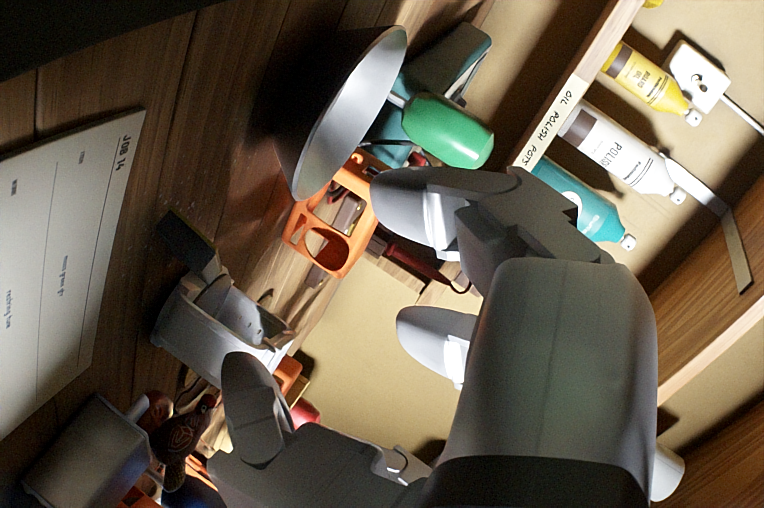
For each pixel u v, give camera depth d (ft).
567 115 1.604
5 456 0.518
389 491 0.351
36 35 0.250
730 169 1.878
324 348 3.378
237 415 0.442
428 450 3.502
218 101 0.558
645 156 1.738
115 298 0.597
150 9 0.327
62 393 0.588
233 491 0.379
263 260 1.151
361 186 0.984
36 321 0.445
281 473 0.381
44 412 0.566
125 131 0.422
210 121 0.569
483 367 0.317
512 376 0.302
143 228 0.569
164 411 0.900
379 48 0.813
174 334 0.695
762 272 1.499
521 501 0.232
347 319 3.163
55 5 0.249
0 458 0.508
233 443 0.441
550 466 0.245
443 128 1.009
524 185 0.504
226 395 0.472
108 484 0.615
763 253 1.545
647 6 1.581
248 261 1.048
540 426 0.274
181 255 0.597
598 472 0.236
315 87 0.668
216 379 0.690
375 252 1.885
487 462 0.260
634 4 1.346
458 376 0.663
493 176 0.534
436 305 2.846
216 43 0.481
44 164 0.347
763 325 2.115
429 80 1.175
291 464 0.387
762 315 1.463
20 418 0.499
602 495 0.224
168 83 0.451
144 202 0.538
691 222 2.060
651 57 1.814
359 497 0.351
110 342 0.649
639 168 1.746
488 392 0.302
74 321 0.516
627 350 0.292
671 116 1.890
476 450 0.283
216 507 1.044
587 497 0.225
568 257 0.385
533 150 1.710
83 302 0.514
